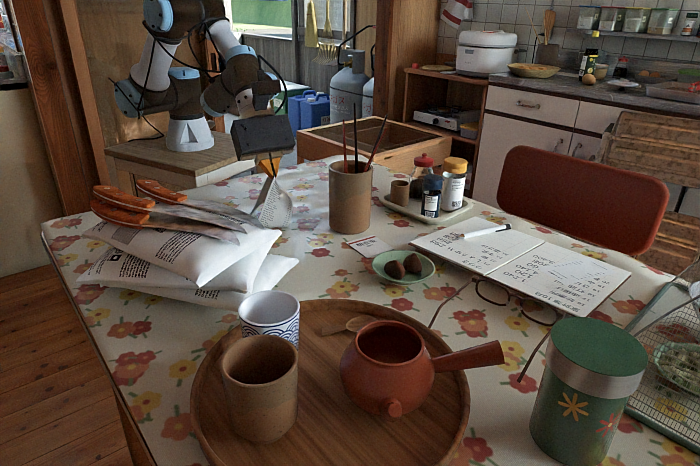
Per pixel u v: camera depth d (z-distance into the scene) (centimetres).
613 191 96.7
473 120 274.2
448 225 91.6
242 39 511.0
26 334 165.9
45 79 174.2
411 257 73.1
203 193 102.4
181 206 66.6
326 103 381.6
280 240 84.6
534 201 109.6
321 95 384.9
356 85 344.4
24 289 191.2
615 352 41.0
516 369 56.0
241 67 89.5
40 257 206.2
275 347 46.4
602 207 98.8
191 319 63.4
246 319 49.6
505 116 217.5
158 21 95.5
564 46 240.8
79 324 171.8
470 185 263.9
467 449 45.8
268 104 90.3
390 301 68.3
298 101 386.7
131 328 61.3
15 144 185.3
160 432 46.7
